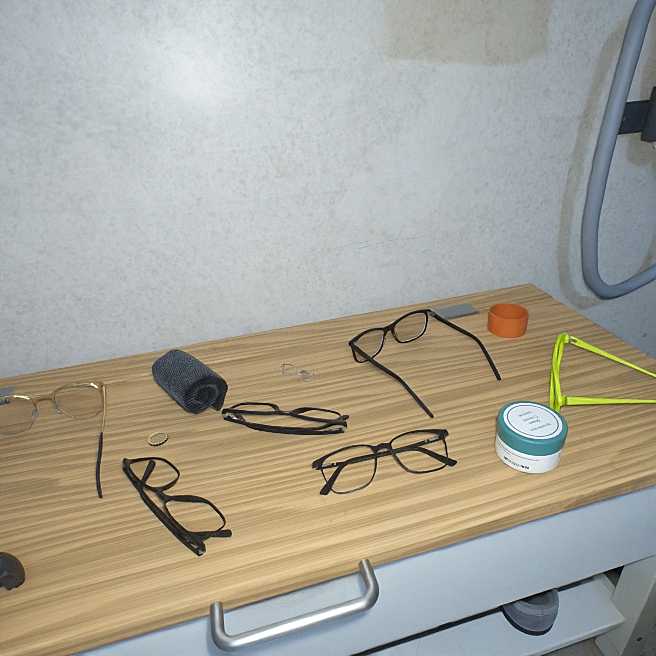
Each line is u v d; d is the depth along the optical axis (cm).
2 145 54.4
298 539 40.2
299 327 72.4
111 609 35.9
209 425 53.7
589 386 55.7
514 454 44.5
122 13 51.7
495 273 80.6
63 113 54.5
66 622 35.2
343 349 66.1
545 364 60.1
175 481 44.7
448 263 77.3
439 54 62.1
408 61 61.5
